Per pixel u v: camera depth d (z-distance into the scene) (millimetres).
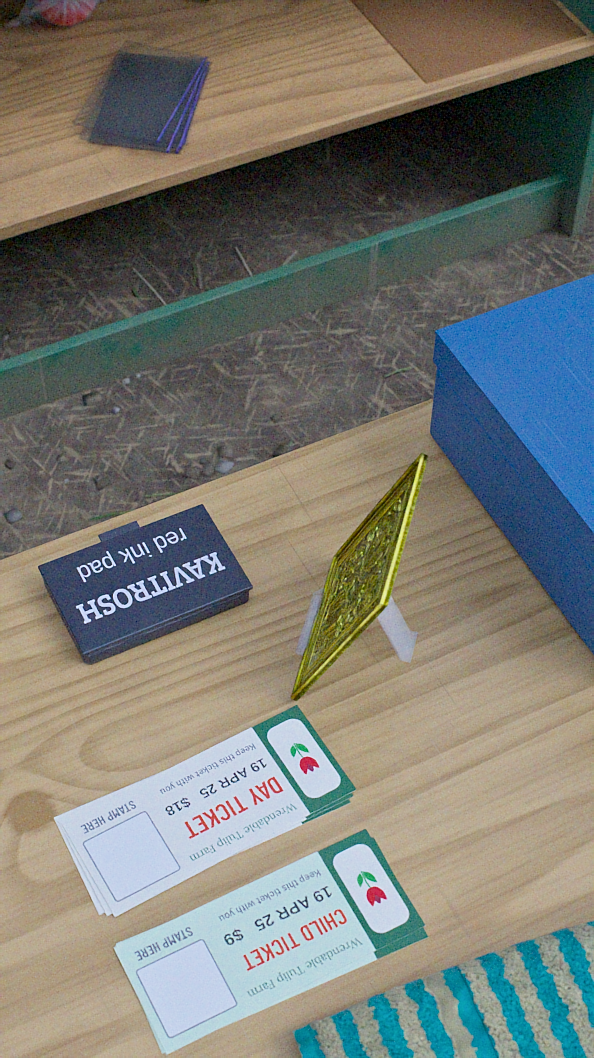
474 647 912
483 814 847
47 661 902
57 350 2179
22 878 821
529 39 2203
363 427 1012
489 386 914
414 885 822
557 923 810
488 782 859
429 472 990
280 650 909
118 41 2188
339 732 876
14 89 2121
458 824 843
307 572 942
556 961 764
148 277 2398
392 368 2291
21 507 2128
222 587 916
